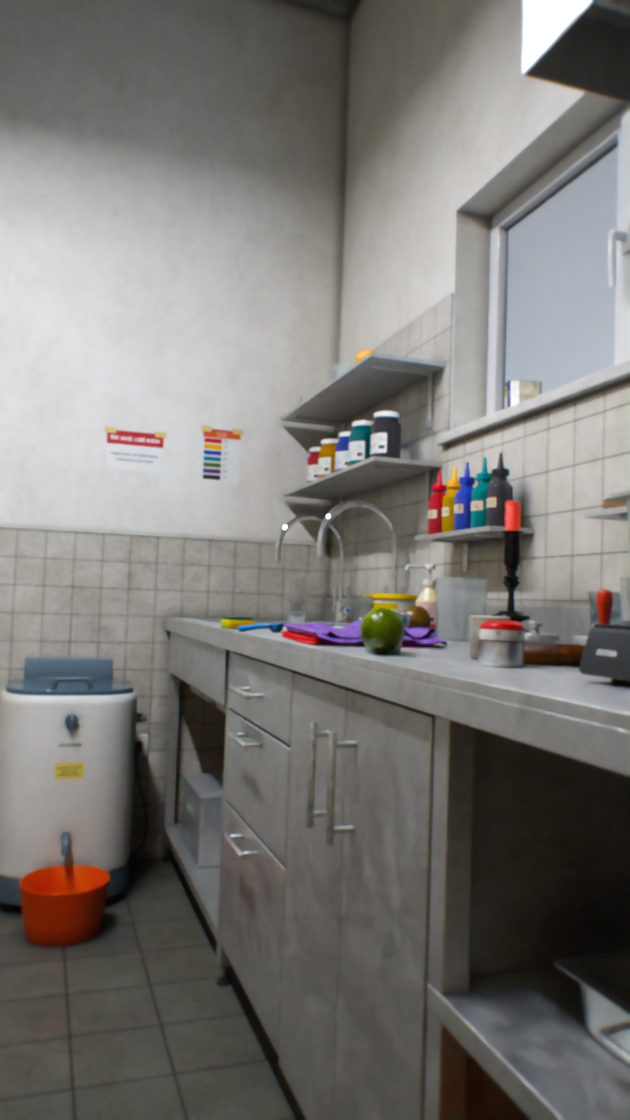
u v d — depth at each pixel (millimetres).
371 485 2839
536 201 2246
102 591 3015
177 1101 1584
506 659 1100
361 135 3223
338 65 3407
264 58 3303
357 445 2624
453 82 2477
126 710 2606
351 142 3331
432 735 1019
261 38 3302
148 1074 1669
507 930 1040
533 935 1052
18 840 2471
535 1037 878
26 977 2069
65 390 3005
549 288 2193
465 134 2386
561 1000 963
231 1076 1673
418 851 1032
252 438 3227
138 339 3098
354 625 1738
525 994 975
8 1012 1895
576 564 1779
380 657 1216
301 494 3147
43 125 3016
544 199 2234
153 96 3152
